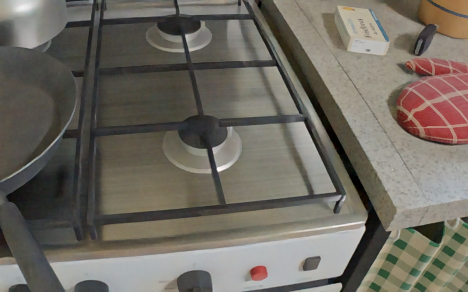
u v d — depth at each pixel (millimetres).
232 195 452
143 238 404
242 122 490
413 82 578
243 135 521
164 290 448
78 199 395
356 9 678
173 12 746
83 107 491
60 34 671
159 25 662
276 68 635
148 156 484
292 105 572
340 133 522
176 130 481
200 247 403
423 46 618
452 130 472
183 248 400
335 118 533
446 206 423
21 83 506
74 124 515
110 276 412
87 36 670
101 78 587
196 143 473
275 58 597
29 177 390
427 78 547
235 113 551
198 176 468
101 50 640
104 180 453
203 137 471
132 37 674
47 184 442
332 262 475
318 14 707
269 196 454
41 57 491
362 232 443
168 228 415
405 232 520
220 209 399
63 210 420
